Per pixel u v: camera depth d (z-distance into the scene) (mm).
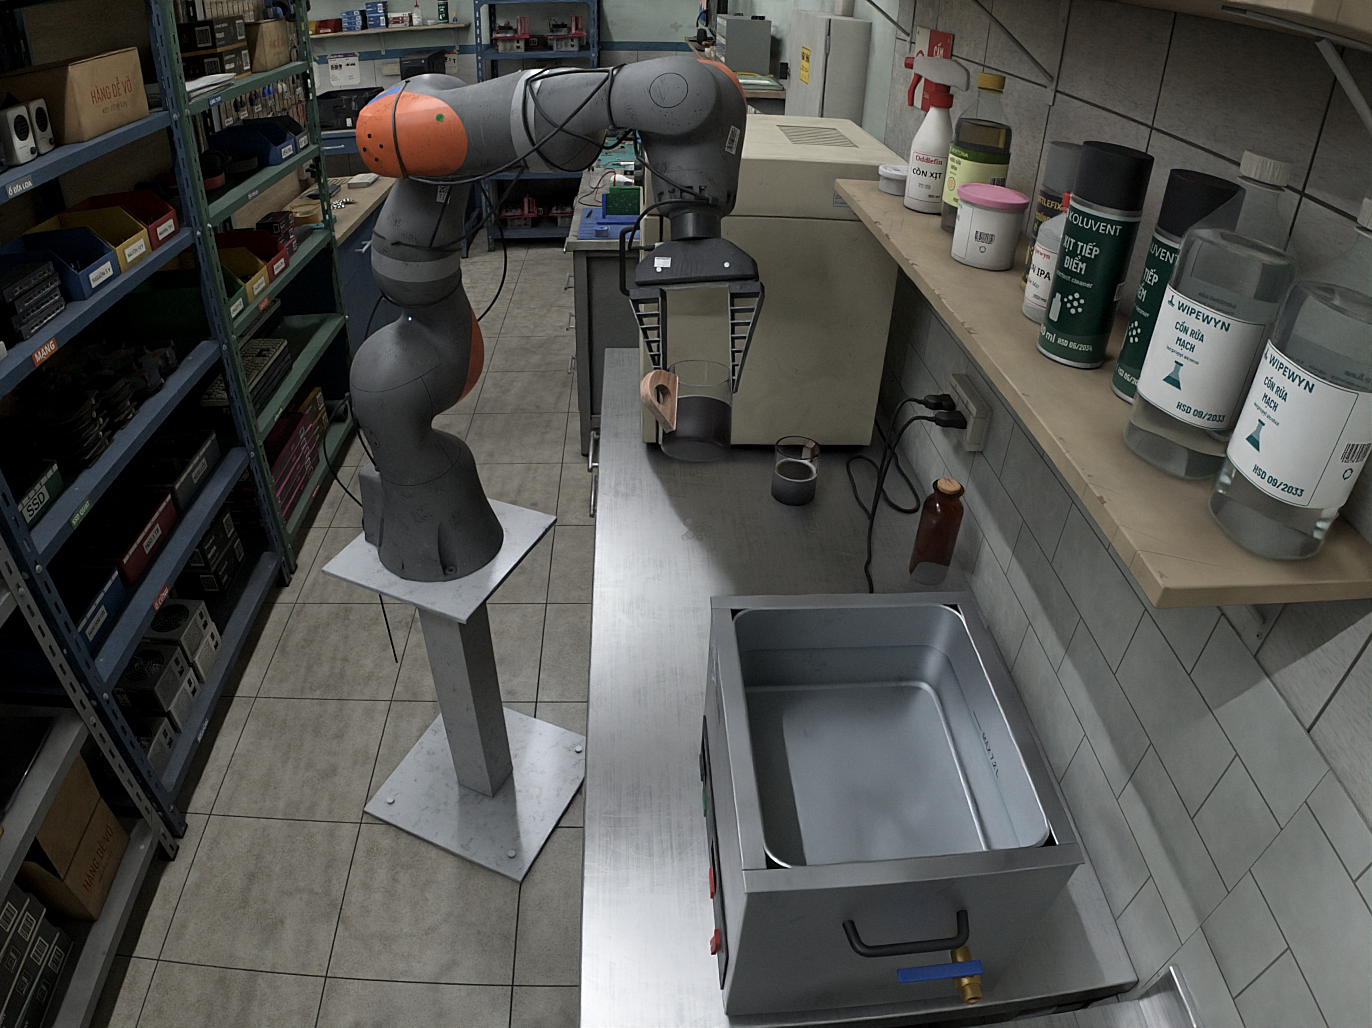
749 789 688
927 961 716
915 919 661
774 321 1463
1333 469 450
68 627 1562
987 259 929
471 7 4818
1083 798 941
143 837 1684
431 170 1025
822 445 1660
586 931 847
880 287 1430
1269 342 469
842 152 1358
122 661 1623
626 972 811
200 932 1629
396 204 1148
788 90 2179
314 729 2124
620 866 914
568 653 2394
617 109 901
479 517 1515
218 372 2544
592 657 1179
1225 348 510
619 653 1187
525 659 2369
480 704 1797
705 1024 767
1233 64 624
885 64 1647
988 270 937
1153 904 776
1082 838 936
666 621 1243
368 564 1530
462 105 974
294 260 2628
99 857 1543
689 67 875
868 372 1529
